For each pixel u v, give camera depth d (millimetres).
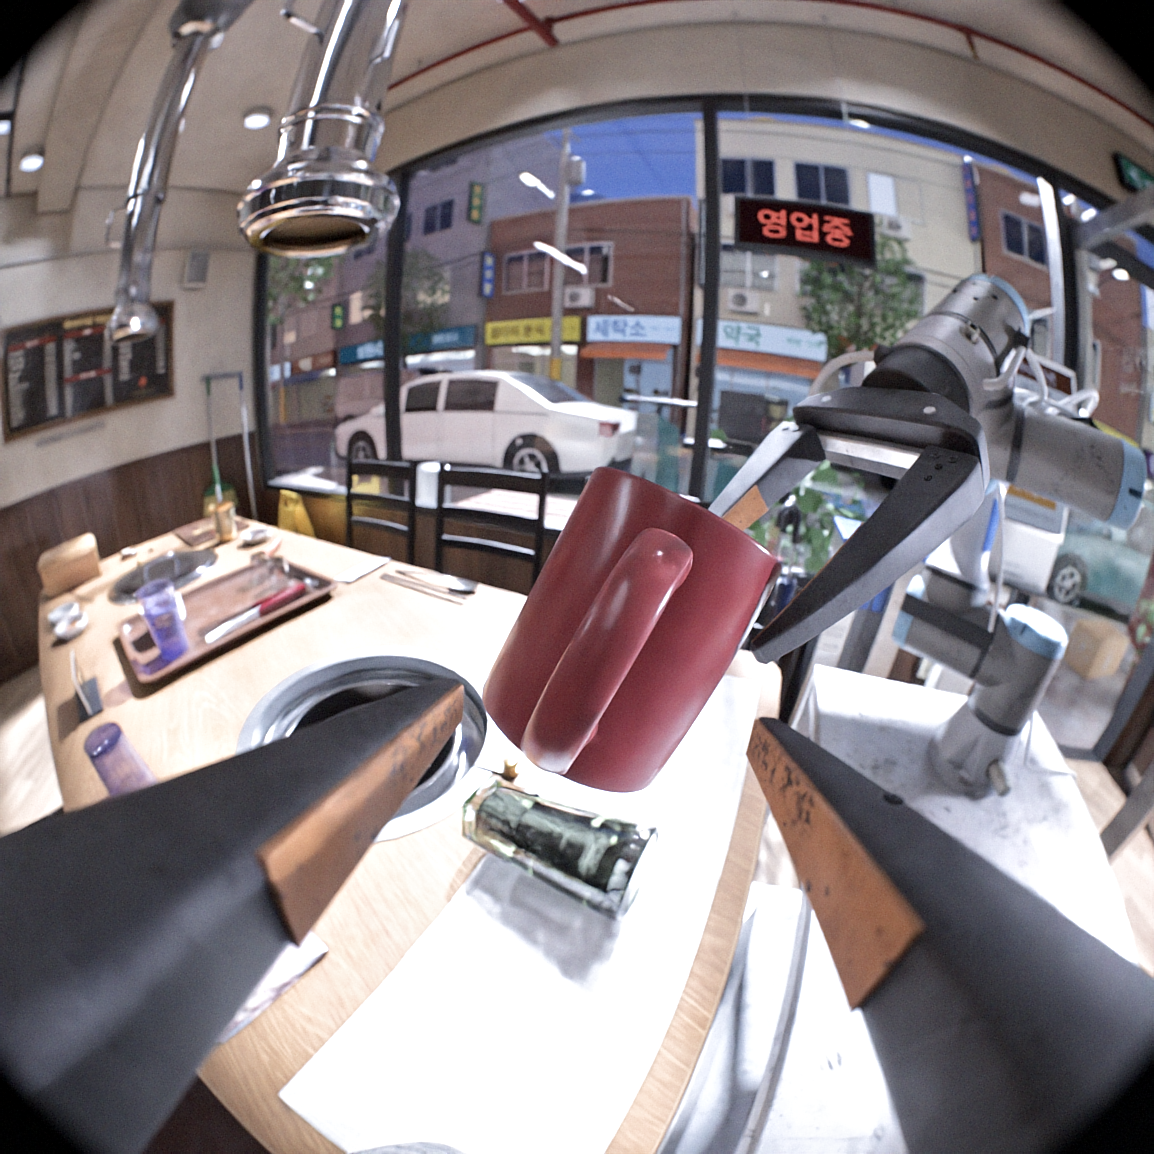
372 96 197
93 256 976
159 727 393
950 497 120
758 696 556
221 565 884
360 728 62
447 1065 158
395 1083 137
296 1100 99
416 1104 125
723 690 568
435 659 611
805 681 1228
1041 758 342
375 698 589
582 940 264
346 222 281
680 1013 203
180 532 1096
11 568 1046
